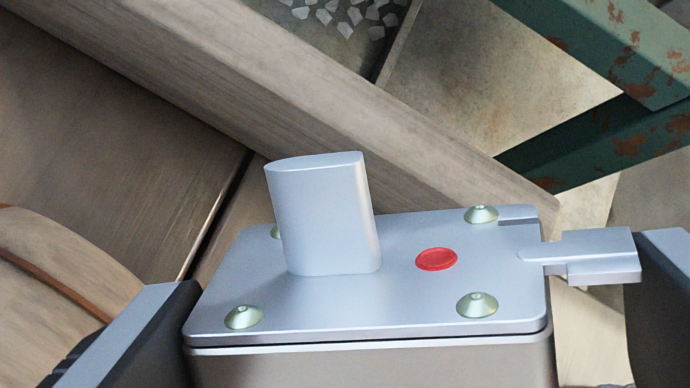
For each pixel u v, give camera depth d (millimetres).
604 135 596
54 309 271
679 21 692
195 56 344
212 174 397
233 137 401
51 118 374
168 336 97
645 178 1533
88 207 370
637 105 576
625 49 506
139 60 367
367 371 95
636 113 571
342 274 105
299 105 347
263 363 97
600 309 468
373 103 360
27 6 364
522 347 89
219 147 402
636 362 107
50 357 268
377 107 360
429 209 385
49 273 274
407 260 105
